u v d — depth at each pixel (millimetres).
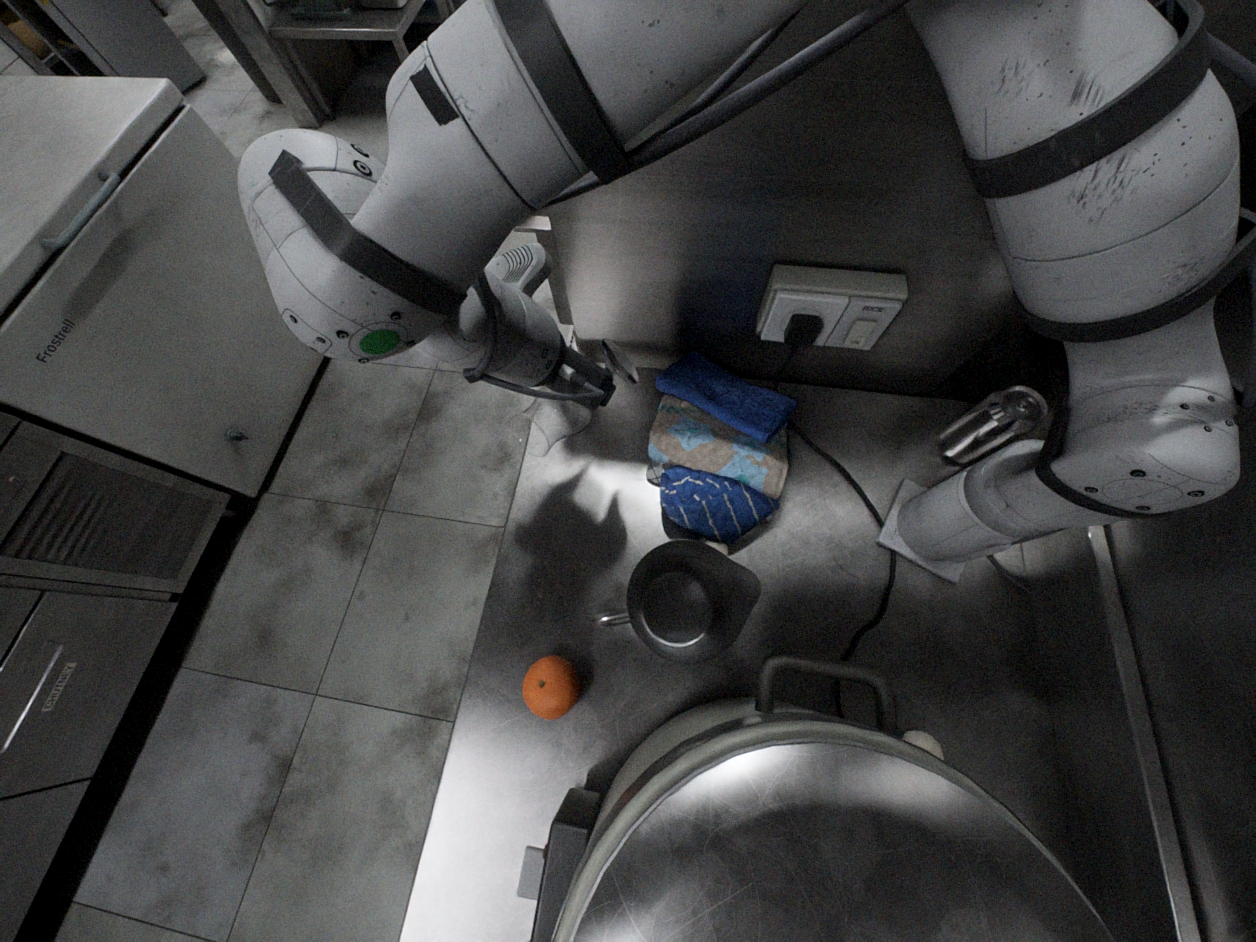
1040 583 566
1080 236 222
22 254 927
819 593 593
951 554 554
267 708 1341
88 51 2265
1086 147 199
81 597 1094
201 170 1249
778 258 531
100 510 1117
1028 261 250
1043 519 413
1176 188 198
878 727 360
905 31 327
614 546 629
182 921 1153
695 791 301
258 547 1538
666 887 276
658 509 647
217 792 1262
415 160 168
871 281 516
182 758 1299
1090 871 457
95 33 2259
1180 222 207
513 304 305
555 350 363
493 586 616
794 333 540
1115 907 429
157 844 1220
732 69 197
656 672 566
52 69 2845
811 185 444
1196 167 194
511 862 498
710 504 570
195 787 1269
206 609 1464
